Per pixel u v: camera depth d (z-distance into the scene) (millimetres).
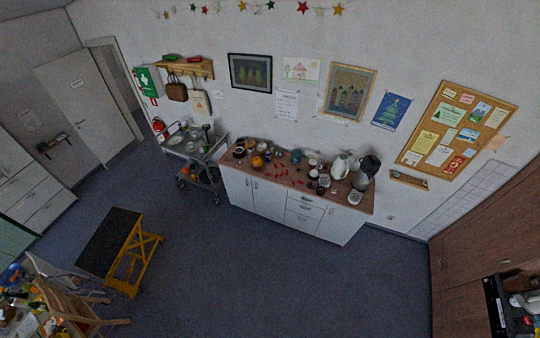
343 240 1944
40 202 1894
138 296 1652
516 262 839
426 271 1817
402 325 1463
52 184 2018
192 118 2274
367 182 1503
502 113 862
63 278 1298
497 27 630
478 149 1086
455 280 1333
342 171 1612
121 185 2732
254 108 1783
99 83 2399
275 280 1858
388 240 2133
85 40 2014
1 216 1476
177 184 2607
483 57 754
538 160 853
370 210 1472
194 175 2373
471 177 1256
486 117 932
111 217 1641
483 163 1134
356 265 1943
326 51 1170
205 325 1527
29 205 1761
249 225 2320
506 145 964
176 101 1995
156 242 1971
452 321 1161
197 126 2346
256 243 2154
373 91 1221
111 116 2770
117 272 1802
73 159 2529
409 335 1390
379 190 1830
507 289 837
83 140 2415
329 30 1066
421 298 1619
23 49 1467
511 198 1025
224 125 2126
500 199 1129
